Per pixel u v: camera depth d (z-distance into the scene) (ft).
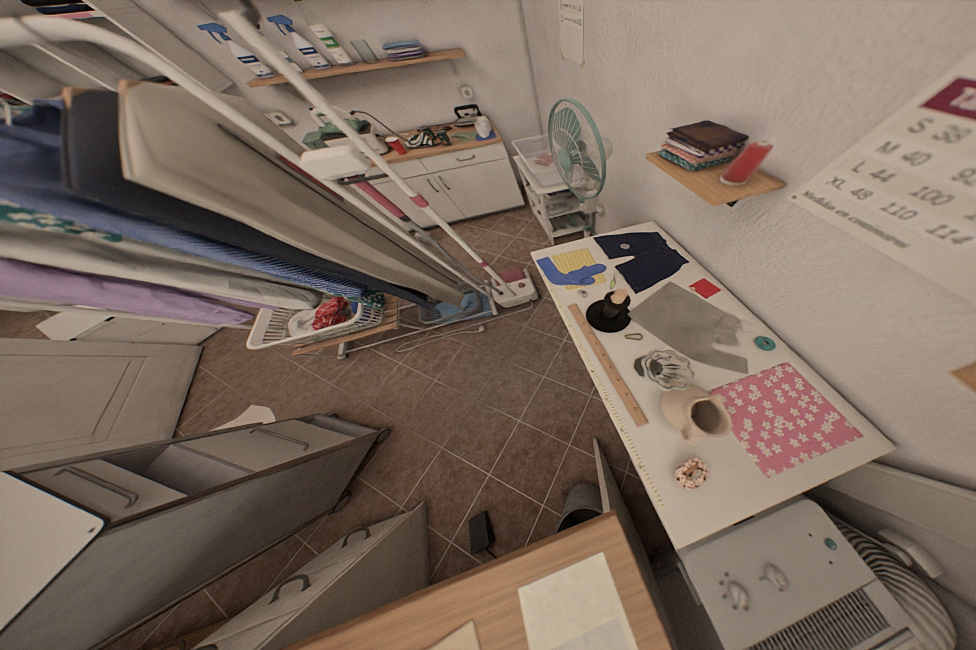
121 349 4.324
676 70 2.090
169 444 2.588
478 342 4.993
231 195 1.410
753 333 2.361
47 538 1.590
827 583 1.598
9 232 1.266
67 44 3.185
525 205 7.785
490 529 3.263
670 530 1.588
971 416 1.361
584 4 2.799
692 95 2.057
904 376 1.566
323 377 4.745
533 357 4.729
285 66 1.102
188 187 1.222
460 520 3.379
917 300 1.352
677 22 1.895
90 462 2.155
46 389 3.528
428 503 3.509
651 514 3.298
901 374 1.577
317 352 5.080
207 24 3.413
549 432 3.952
